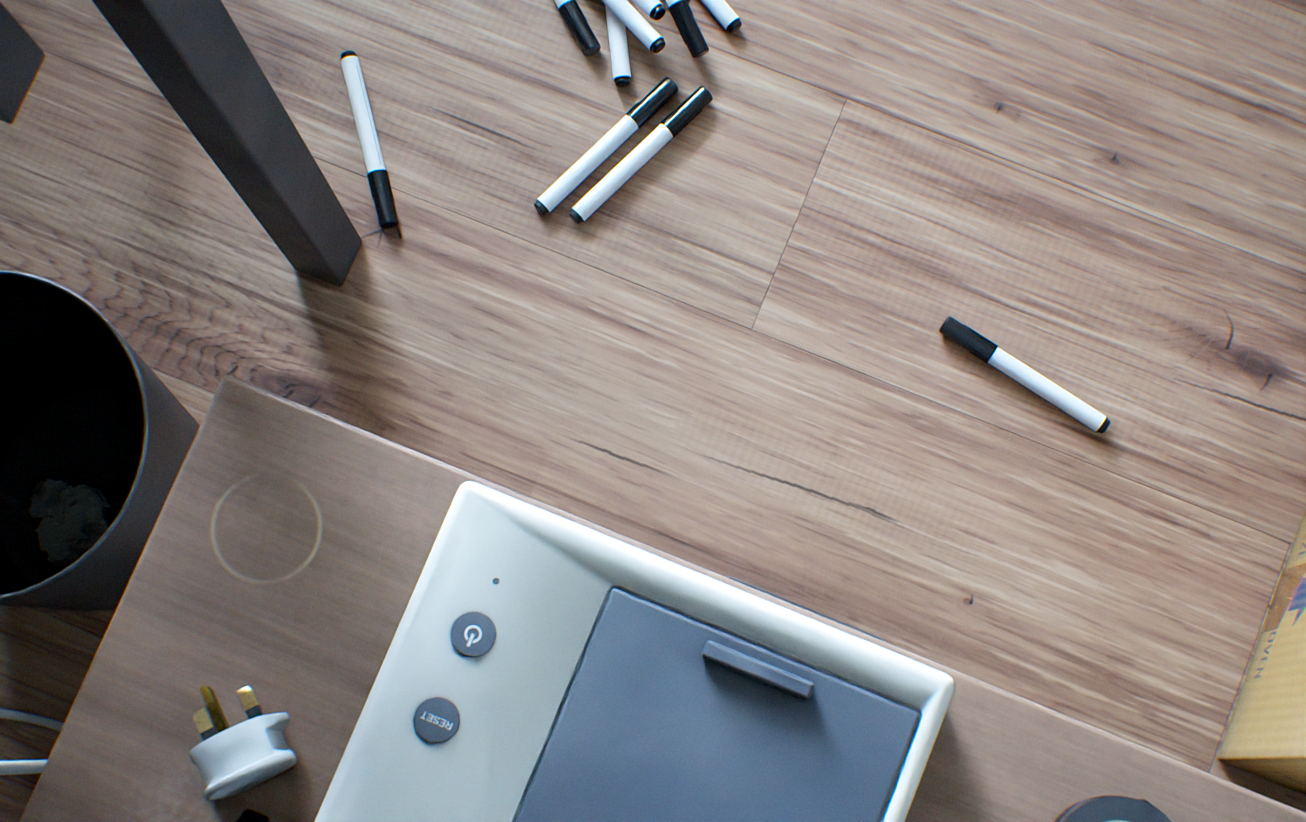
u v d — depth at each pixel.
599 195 1.397
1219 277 1.398
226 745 0.819
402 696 0.823
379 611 0.879
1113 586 1.360
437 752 0.819
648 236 1.405
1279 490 1.371
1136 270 1.399
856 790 0.815
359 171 1.414
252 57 1.035
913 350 1.389
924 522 1.368
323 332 1.394
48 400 1.375
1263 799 0.863
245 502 0.888
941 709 0.822
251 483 0.889
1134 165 1.412
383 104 1.423
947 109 1.420
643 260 1.402
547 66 1.427
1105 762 0.866
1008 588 1.360
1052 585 1.360
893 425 1.380
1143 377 1.385
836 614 1.357
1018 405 1.382
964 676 0.874
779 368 1.388
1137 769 0.866
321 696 0.873
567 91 1.424
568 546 0.833
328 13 1.435
